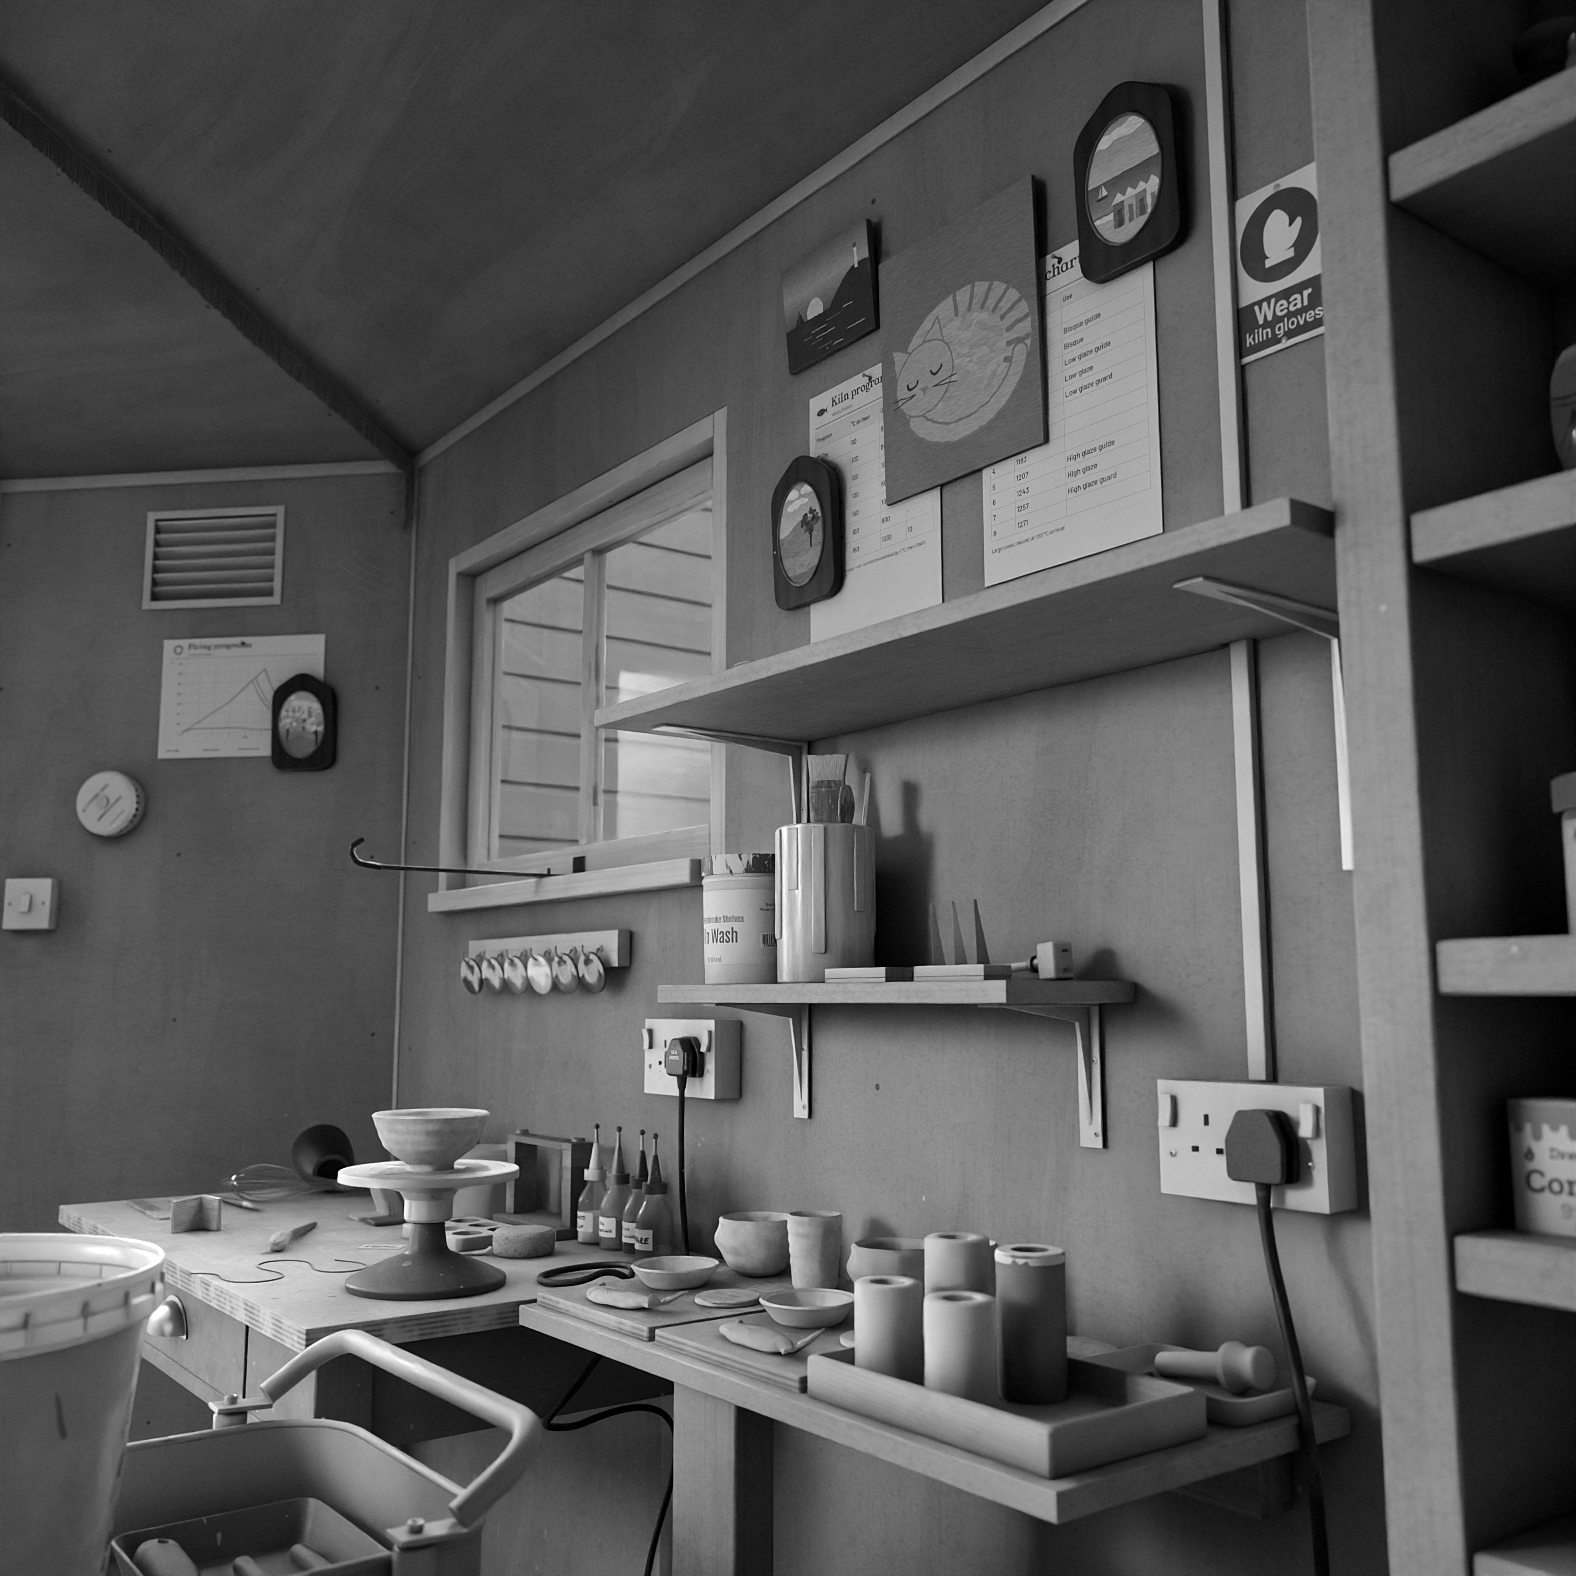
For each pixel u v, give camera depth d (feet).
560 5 5.086
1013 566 4.543
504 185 6.042
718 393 5.976
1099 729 4.226
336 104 5.827
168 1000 8.243
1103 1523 3.985
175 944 8.282
